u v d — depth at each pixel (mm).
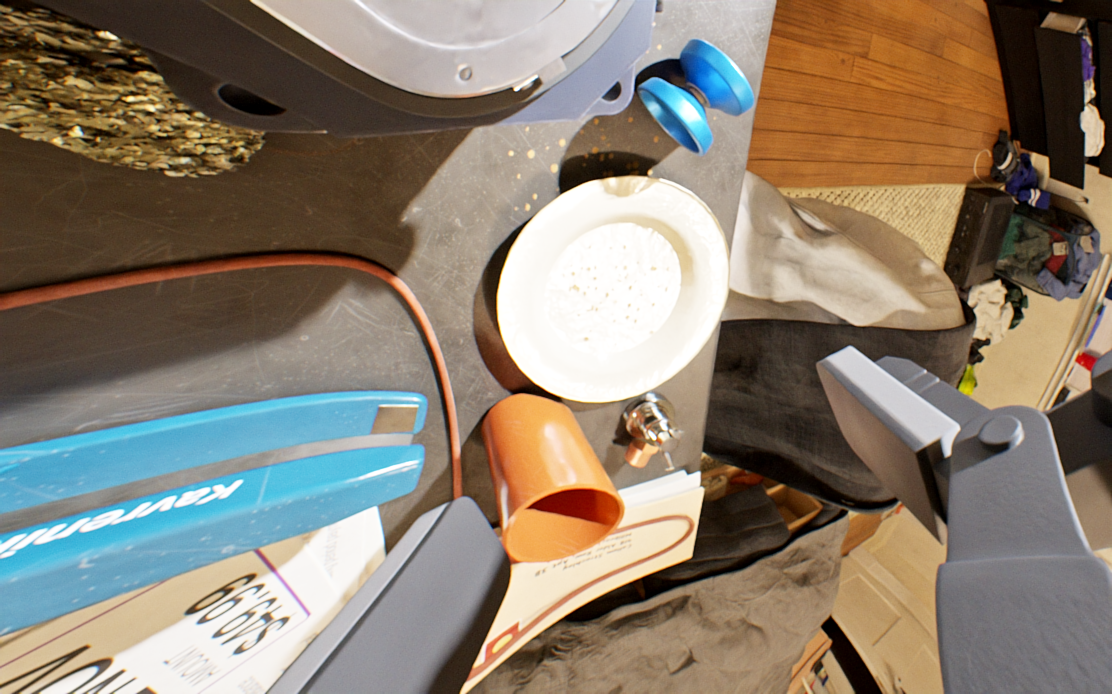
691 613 1008
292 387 193
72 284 151
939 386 68
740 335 682
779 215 697
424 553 55
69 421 166
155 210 155
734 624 1060
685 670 956
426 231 218
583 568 350
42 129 131
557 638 850
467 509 66
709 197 339
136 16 79
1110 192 2179
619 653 887
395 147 194
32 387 159
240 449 186
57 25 131
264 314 179
